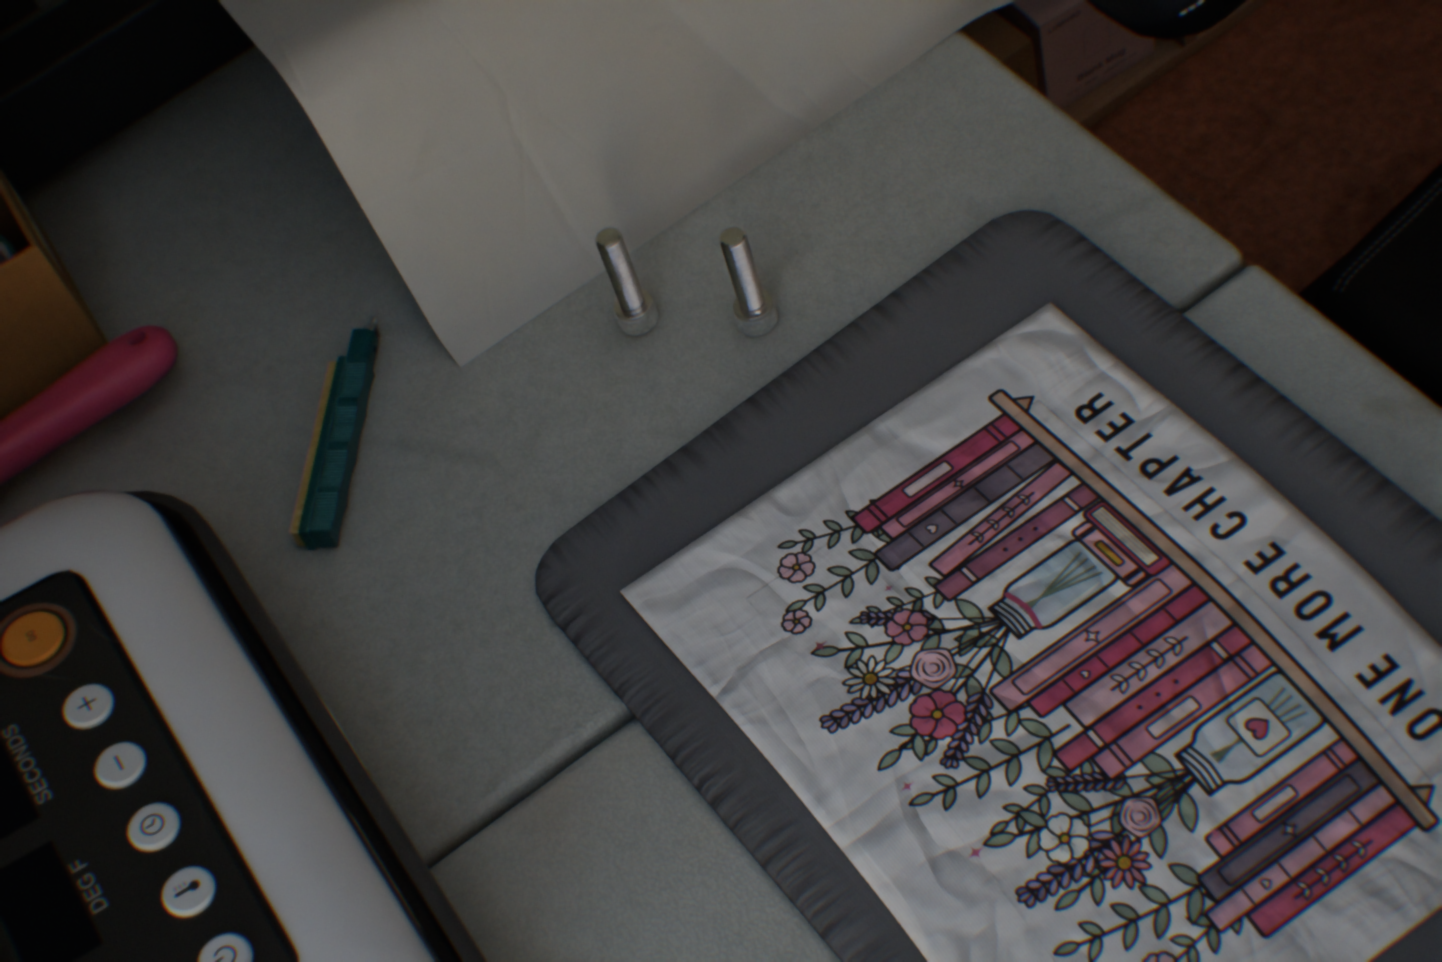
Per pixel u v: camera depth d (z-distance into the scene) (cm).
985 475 91.4
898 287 99.0
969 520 90.4
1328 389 91.1
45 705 84.0
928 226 100.6
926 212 101.1
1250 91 198.2
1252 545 86.9
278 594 96.8
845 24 106.5
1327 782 80.7
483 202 101.3
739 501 93.5
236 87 116.1
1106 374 92.9
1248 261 187.7
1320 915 78.0
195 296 108.1
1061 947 79.4
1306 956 77.3
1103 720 84.1
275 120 114.0
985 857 82.0
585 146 102.8
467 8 98.6
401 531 97.3
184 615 86.7
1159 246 97.1
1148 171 195.6
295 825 80.0
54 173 112.6
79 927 77.8
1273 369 92.2
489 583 94.7
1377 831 79.3
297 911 77.5
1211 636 85.1
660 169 104.6
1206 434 90.2
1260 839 80.1
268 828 79.8
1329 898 78.3
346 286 106.3
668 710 88.5
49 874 79.3
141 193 113.1
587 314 102.0
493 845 87.6
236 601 90.7
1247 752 82.1
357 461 100.1
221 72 117.0
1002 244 98.2
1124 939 79.1
